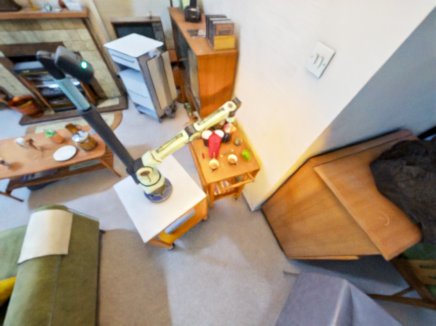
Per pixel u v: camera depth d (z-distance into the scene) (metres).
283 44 0.688
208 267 1.317
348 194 0.703
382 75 0.448
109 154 1.667
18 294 0.700
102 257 1.305
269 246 1.438
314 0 0.521
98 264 1.277
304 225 0.993
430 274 0.930
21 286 0.715
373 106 0.597
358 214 0.653
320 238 0.889
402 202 0.655
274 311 1.190
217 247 1.405
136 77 1.762
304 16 0.567
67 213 0.987
